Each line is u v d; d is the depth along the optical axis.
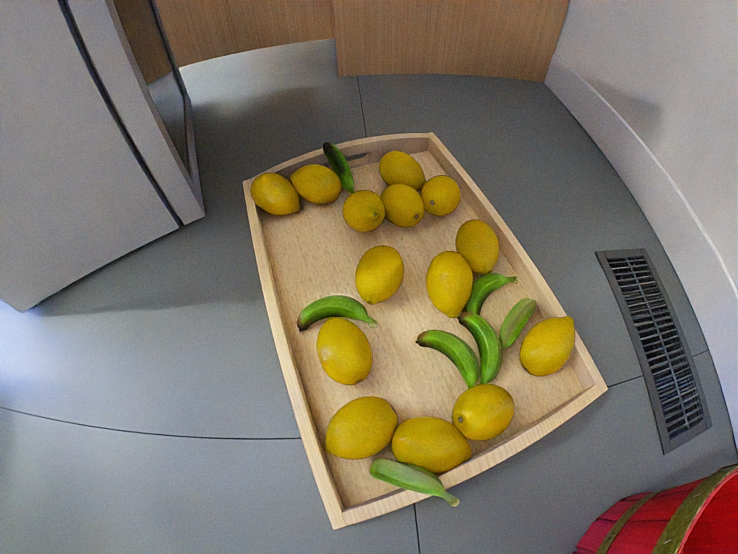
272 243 0.476
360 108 0.688
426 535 0.292
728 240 0.335
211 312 0.434
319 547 0.286
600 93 0.593
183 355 0.401
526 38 0.687
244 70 0.841
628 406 0.349
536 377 0.367
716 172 0.339
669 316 0.411
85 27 0.205
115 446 0.329
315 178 0.466
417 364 0.382
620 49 0.483
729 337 0.330
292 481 0.325
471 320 0.375
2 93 0.187
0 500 0.244
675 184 0.439
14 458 0.289
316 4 0.619
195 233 0.509
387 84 0.751
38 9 0.154
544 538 0.278
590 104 0.626
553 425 0.296
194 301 0.443
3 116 0.205
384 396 0.363
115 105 0.296
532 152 0.612
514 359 0.381
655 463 0.303
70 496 0.281
